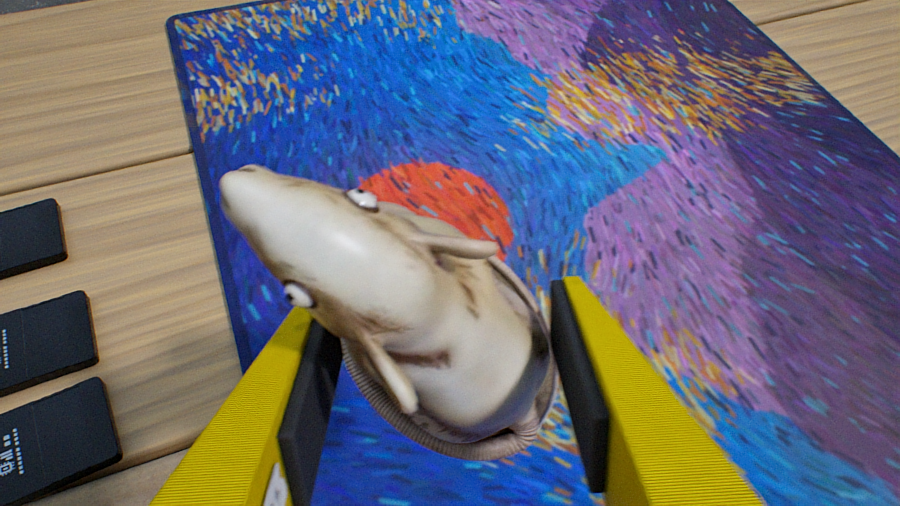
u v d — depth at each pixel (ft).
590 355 0.272
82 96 0.925
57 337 0.679
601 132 0.920
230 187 0.219
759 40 1.074
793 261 0.797
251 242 0.228
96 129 0.886
